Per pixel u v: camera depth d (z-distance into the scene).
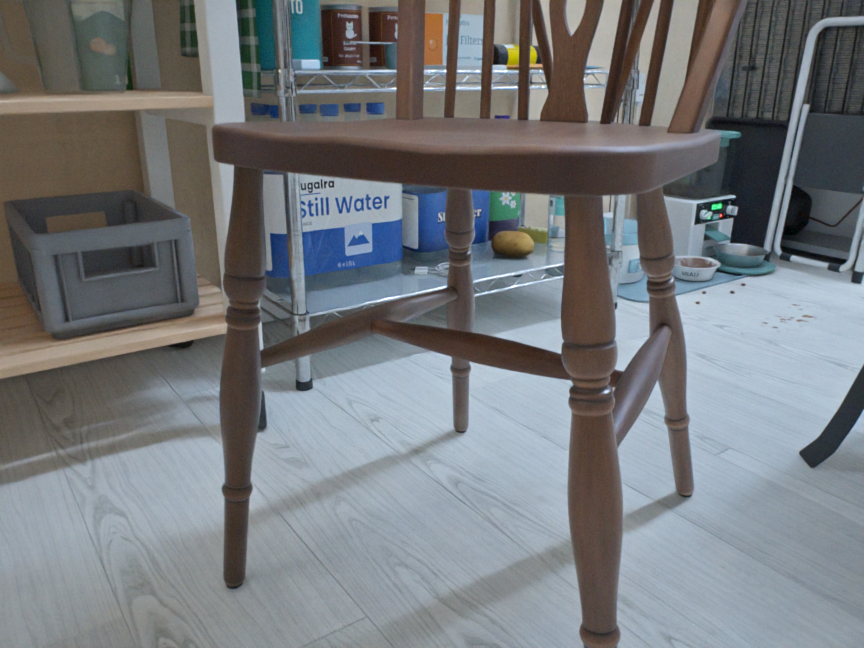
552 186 0.416
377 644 0.668
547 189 0.417
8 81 0.998
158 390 1.189
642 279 1.814
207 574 0.759
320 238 1.249
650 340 0.705
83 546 0.801
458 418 1.033
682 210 1.924
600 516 0.479
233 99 0.912
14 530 0.828
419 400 1.158
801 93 1.857
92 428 1.063
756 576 0.758
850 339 1.425
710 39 0.609
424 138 0.481
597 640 0.509
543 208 1.873
